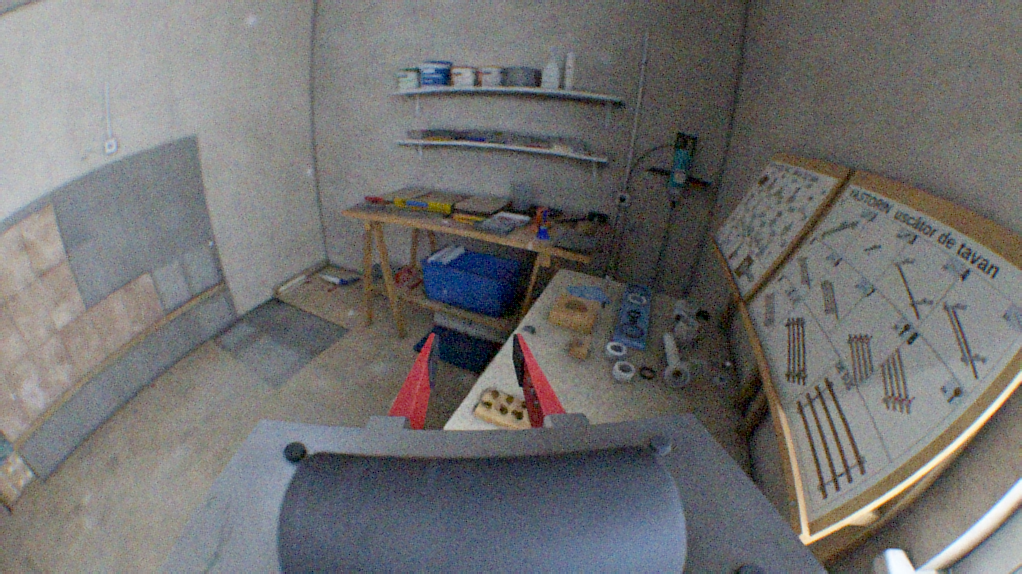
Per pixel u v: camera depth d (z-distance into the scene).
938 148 0.166
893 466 0.148
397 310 1.979
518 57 1.525
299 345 1.928
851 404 0.229
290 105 1.908
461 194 2.027
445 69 1.552
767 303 0.482
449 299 1.948
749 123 1.046
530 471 0.054
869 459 0.177
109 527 0.569
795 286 0.424
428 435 0.083
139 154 0.968
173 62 0.907
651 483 0.051
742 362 0.812
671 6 1.117
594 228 1.689
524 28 1.423
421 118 1.895
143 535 0.657
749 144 1.040
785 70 0.656
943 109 0.137
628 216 1.781
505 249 2.164
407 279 2.166
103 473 0.749
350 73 1.863
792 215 0.519
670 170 1.572
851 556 0.210
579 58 1.431
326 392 1.628
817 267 0.385
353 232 2.578
